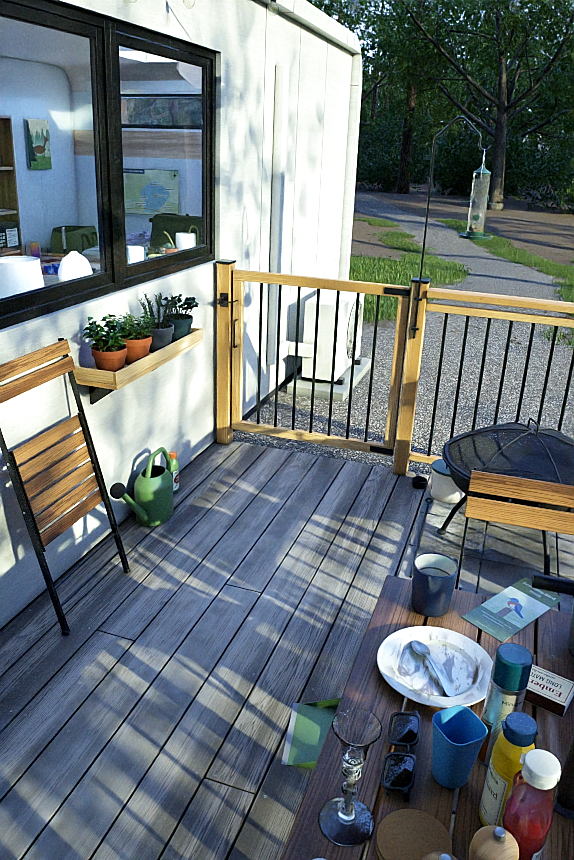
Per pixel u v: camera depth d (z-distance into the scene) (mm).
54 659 2165
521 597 1356
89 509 2443
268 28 3614
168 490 2952
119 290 2715
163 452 3030
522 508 1525
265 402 4554
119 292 2684
